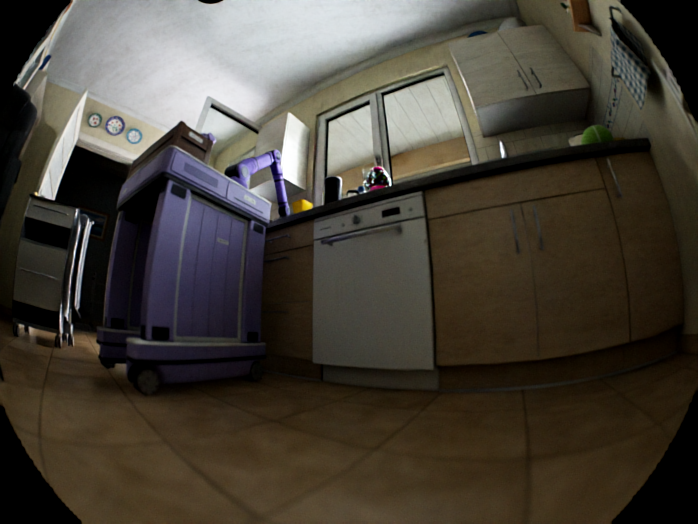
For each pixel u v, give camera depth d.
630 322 0.581
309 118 2.657
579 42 0.771
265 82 2.560
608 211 0.699
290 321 1.435
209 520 0.211
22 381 0.288
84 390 0.527
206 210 1.092
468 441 0.494
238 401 0.858
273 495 0.314
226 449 0.462
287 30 1.922
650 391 0.321
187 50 1.911
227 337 1.122
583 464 0.236
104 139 2.223
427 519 0.243
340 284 1.293
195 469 0.347
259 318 1.305
